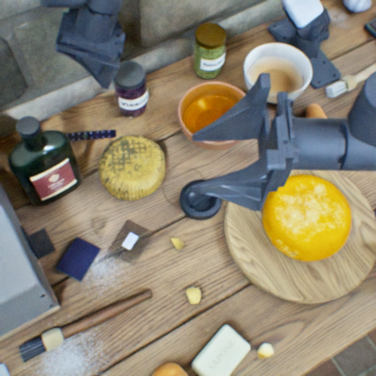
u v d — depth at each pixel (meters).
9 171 0.972
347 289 0.864
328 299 0.858
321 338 0.849
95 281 0.879
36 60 0.903
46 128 1.019
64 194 0.938
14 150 0.817
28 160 0.806
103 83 0.870
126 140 0.941
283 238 0.839
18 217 0.929
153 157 0.926
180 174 0.982
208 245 0.916
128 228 0.926
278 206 0.856
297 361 0.831
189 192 0.953
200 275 0.890
